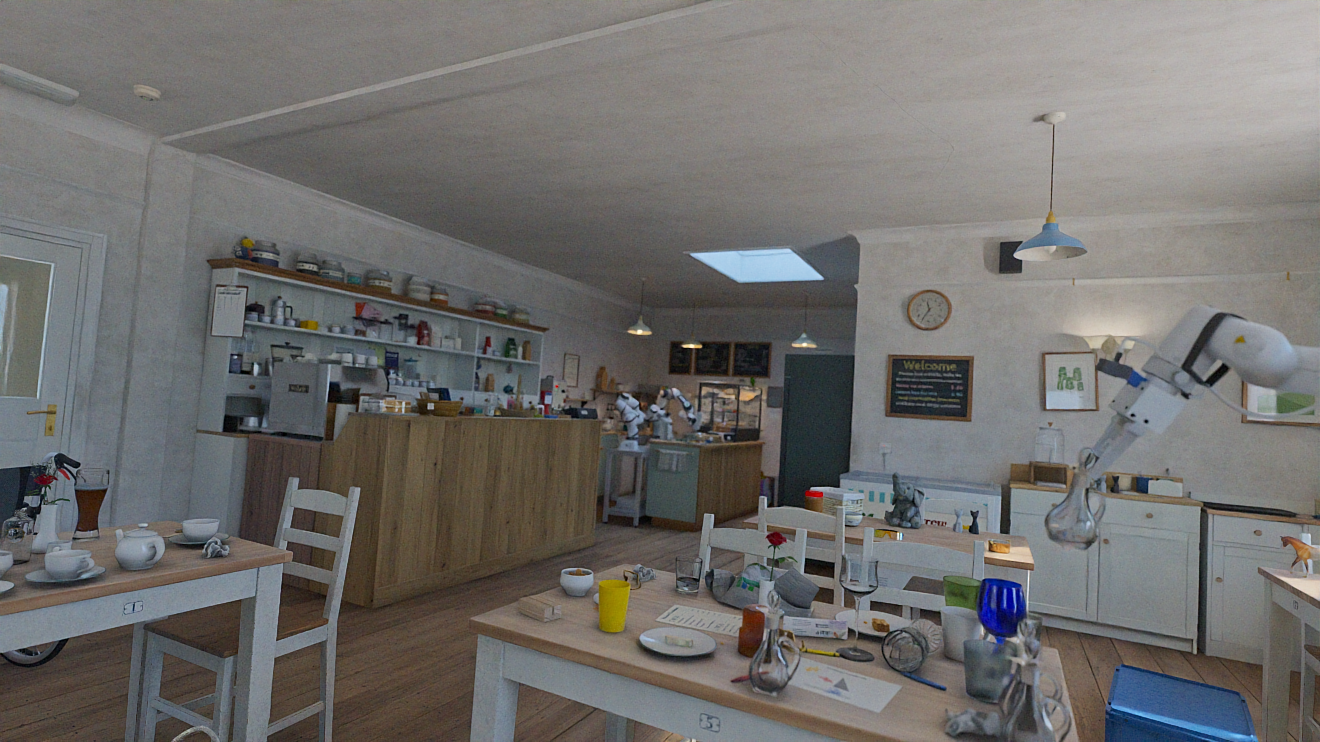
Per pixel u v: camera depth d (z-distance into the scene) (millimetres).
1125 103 3024
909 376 5137
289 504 2492
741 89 3125
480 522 4526
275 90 3458
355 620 3549
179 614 3470
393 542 3876
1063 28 2493
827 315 9143
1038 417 4723
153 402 4264
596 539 6061
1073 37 2546
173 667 2835
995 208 4580
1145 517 4031
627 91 3218
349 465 3927
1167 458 4363
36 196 3768
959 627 1420
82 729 2301
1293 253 4148
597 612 1600
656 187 4599
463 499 4374
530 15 2633
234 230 4730
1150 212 4431
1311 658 2652
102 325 4066
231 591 1856
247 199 4816
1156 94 2927
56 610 1510
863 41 2664
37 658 2714
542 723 2553
